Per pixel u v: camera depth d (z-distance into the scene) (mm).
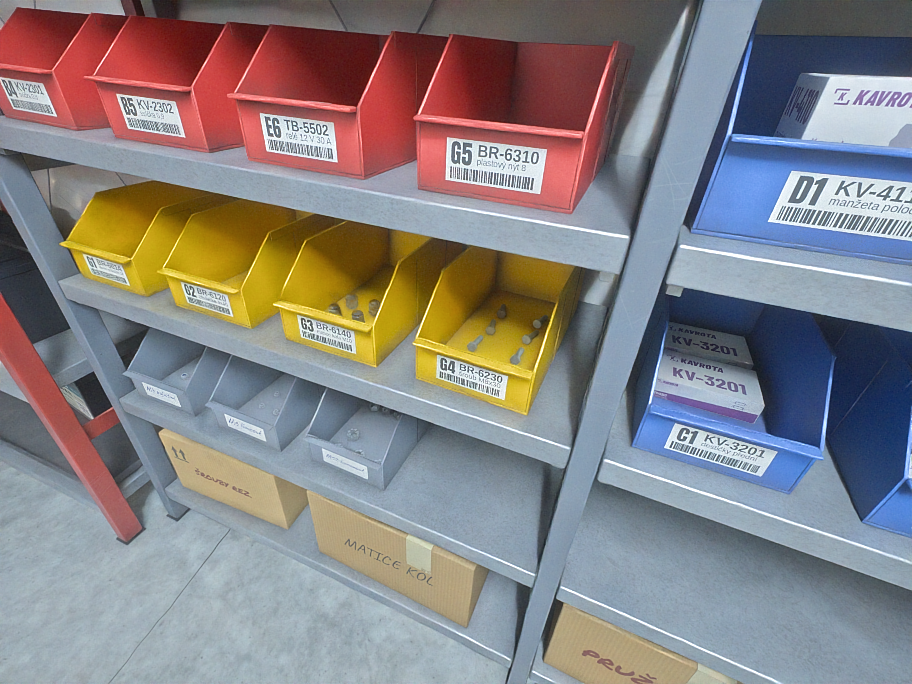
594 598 597
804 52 481
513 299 745
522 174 376
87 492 1016
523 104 609
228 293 616
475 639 799
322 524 849
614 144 637
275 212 816
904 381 409
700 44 267
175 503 1077
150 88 488
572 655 722
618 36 574
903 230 302
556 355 619
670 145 298
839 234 316
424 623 839
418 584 805
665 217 321
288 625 912
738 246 331
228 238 735
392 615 936
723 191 328
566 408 527
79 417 1202
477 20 627
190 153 499
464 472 762
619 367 398
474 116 502
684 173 303
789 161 306
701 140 290
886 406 425
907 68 461
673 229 323
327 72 561
